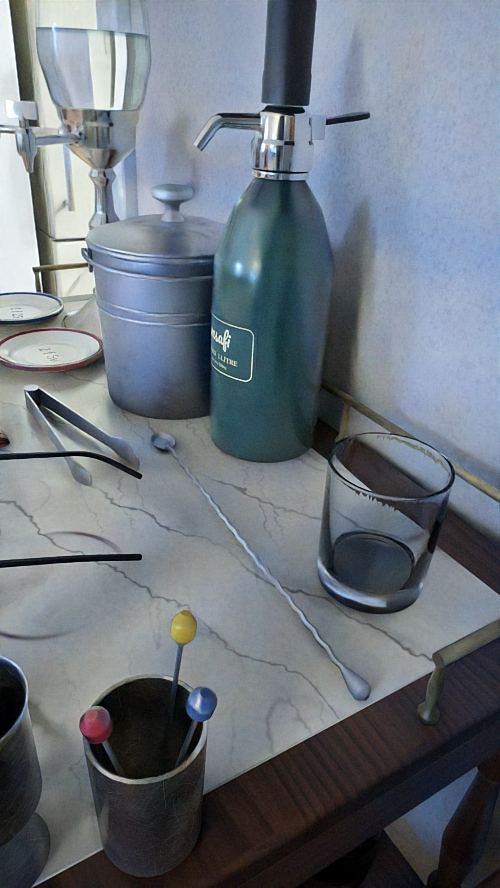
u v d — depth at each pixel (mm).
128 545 441
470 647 315
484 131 415
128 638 368
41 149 2020
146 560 428
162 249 522
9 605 386
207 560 432
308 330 488
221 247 479
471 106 419
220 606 395
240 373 502
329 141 546
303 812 287
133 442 564
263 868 278
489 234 429
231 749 311
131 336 562
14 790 222
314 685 347
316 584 417
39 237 2279
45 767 298
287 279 460
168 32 745
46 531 449
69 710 325
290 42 413
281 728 322
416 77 452
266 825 281
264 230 453
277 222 451
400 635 382
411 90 459
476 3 400
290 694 341
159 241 529
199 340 564
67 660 352
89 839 271
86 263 899
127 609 388
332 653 358
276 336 481
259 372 496
